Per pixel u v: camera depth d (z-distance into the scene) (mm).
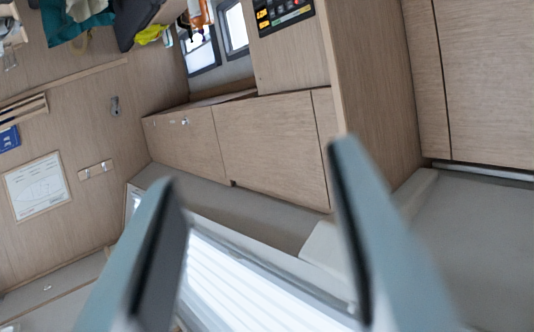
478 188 743
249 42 1041
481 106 699
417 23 775
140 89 2646
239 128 1222
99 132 2540
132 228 67
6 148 2196
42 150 2357
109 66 2506
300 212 1054
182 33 2633
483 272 584
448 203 763
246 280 1035
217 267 1217
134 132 2665
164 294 64
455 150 790
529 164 635
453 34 704
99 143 2550
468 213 707
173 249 71
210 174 1653
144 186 2290
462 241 663
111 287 55
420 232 746
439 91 782
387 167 830
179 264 73
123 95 2591
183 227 79
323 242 806
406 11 790
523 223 603
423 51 786
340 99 742
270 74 995
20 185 2302
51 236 2451
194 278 1368
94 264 2394
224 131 1340
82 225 2555
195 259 1379
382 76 793
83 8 1720
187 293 1438
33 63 2247
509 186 692
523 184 680
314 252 821
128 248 62
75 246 2544
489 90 671
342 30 726
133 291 57
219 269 1202
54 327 1720
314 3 757
